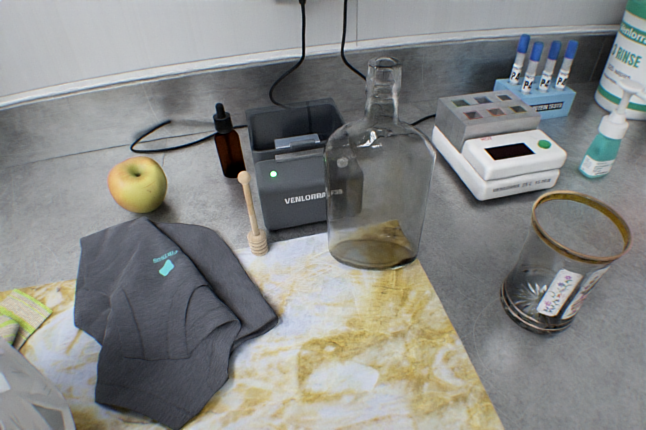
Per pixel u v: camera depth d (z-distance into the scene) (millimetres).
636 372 316
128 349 339
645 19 534
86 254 437
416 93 677
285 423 304
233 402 318
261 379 332
